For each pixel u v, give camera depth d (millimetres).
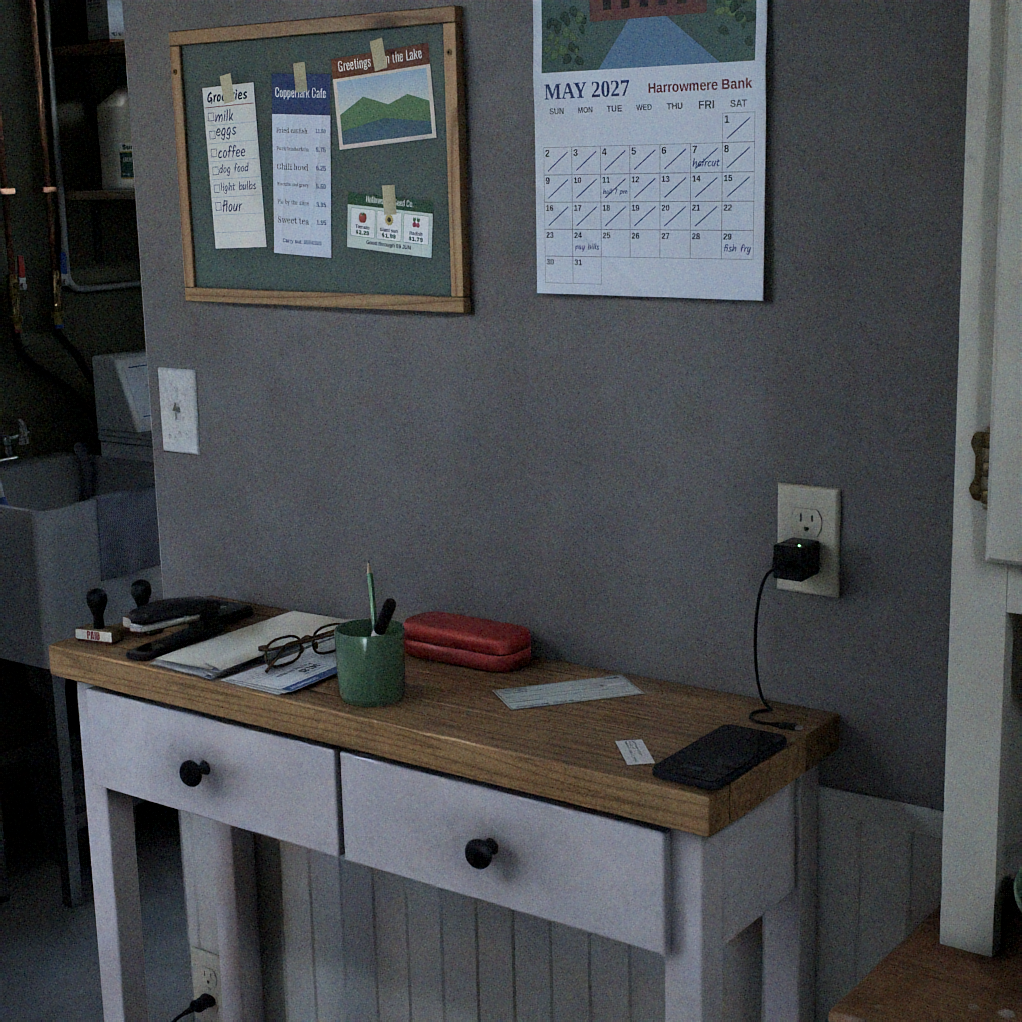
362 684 1772
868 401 1649
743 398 1731
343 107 1961
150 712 1969
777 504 1730
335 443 2083
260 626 2065
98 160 3994
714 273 1712
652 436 1805
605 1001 1990
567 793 1606
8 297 3795
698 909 1566
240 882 2282
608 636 1889
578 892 1632
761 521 1745
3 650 3434
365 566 2091
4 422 3684
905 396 1625
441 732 1698
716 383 1746
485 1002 2107
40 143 3853
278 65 2010
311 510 2129
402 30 1890
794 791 1717
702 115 1690
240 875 2281
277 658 1899
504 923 2063
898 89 1573
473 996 2117
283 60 2004
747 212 1678
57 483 3874
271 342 2116
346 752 1791
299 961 2301
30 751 3756
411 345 1981
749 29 1642
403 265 1952
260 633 2033
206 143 2105
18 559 3348
